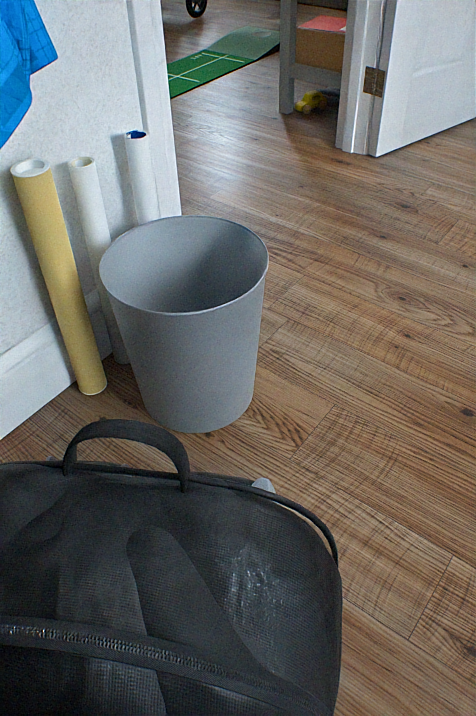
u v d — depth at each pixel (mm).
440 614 768
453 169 1703
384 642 745
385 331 1186
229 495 389
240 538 370
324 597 396
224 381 919
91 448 988
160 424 1023
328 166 1729
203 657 320
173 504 379
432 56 1649
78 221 962
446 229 1462
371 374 1099
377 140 1710
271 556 372
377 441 984
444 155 1772
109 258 901
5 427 1002
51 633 313
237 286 1016
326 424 1014
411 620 764
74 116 865
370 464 950
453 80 1773
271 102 2119
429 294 1271
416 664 723
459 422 1009
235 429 1011
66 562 347
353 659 731
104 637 313
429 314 1222
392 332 1183
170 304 1066
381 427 1006
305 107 2005
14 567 352
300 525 397
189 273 1034
